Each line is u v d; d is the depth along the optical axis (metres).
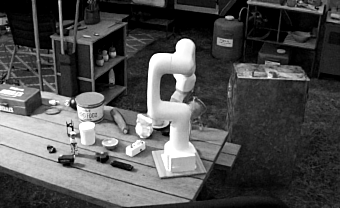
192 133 2.105
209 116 3.824
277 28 5.354
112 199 1.629
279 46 5.013
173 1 5.647
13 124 2.118
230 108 2.814
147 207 0.809
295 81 2.536
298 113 2.634
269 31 5.436
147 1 5.648
